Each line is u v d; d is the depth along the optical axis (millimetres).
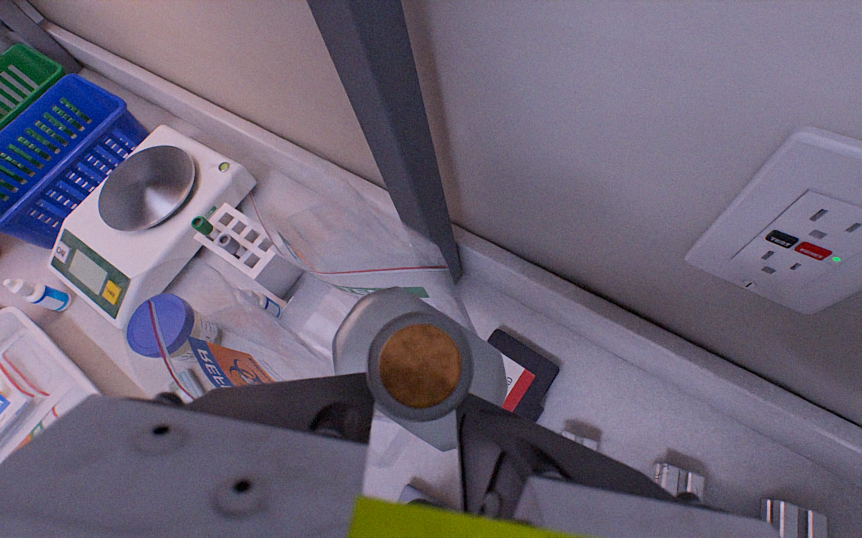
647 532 62
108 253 503
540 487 66
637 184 238
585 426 389
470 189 354
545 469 76
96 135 555
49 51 707
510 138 269
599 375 405
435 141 324
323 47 307
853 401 288
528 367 402
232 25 359
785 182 179
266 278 455
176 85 582
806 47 141
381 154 265
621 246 296
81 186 574
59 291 533
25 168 650
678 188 223
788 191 181
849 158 156
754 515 343
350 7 170
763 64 152
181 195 506
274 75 392
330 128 417
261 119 513
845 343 246
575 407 397
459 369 94
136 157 546
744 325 289
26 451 51
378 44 191
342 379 113
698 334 334
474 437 104
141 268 485
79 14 593
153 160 539
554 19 185
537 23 191
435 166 293
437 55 245
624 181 242
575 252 339
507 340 416
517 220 351
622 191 249
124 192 523
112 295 488
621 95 196
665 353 341
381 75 202
